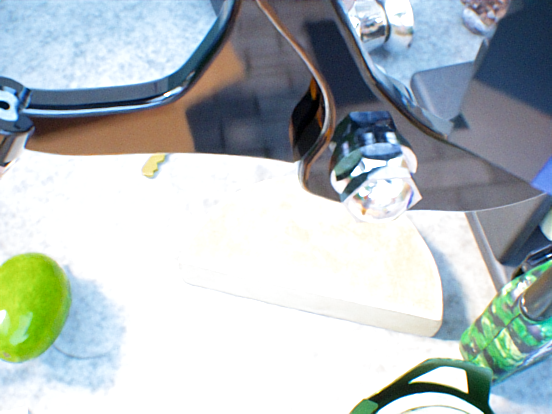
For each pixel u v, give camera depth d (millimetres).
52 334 355
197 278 390
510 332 301
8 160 98
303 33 83
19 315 341
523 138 63
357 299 369
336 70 88
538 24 60
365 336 391
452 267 409
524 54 59
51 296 356
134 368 381
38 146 99
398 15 434
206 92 96
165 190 427
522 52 59
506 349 311
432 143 102
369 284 373
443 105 437
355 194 99
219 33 89
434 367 332
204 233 383
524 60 59
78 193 426
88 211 421
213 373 381
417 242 386
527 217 342
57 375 378
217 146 105
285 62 94
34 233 414
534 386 379
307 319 395
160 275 404
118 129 99
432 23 486
